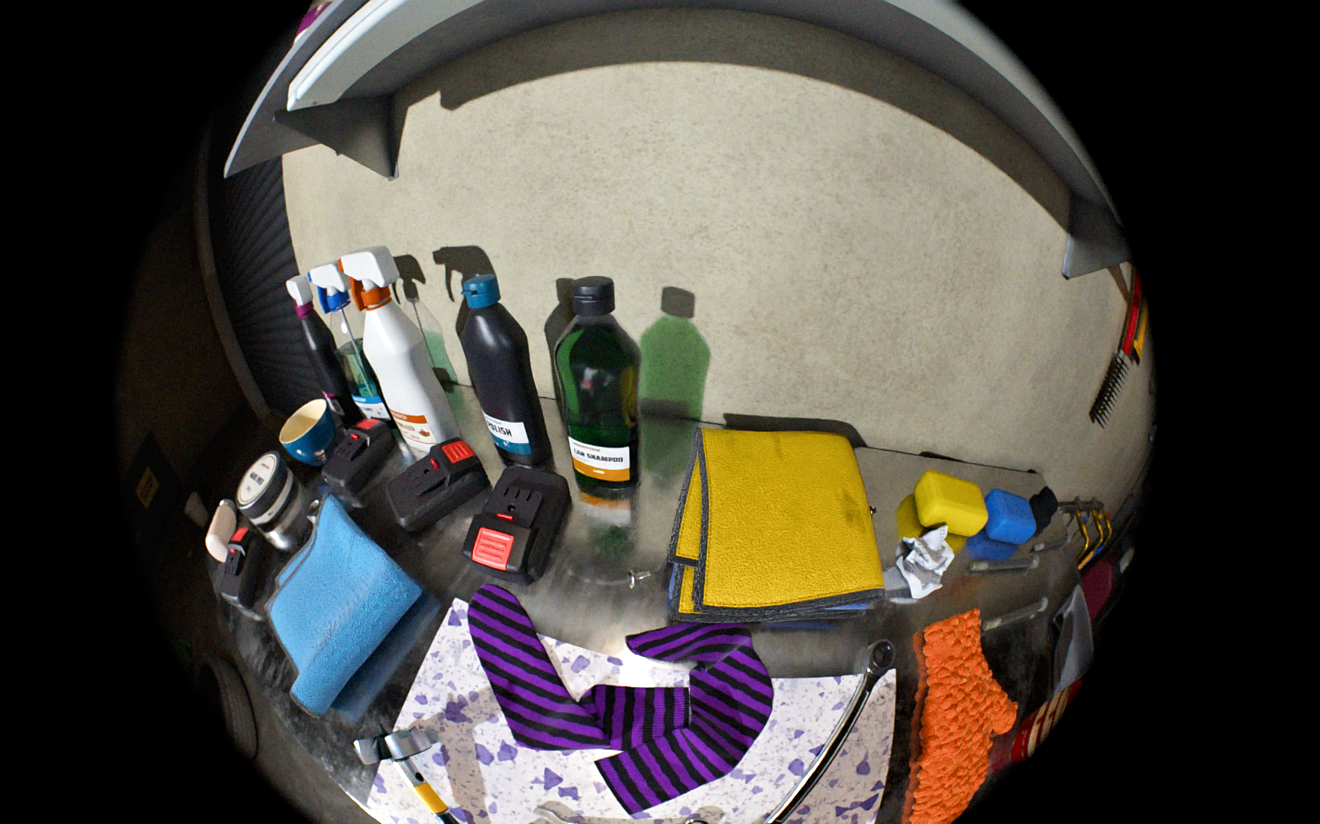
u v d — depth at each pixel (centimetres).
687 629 20.7
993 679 8.2
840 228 23.4
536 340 40.3
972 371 25.7
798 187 22.3
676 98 19.6
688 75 17.7
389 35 5.7
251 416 178.8
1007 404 25.3
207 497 90.2
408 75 16.1
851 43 9.9
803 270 27.2
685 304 32.9
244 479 22.9
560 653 20.0
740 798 9.9
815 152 19.6
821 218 23.4
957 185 14.9
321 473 32.0
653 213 27.6
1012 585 15.8
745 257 28.1
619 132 22.8
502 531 24.3
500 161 26.1
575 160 25.3
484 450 37.2
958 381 27.3
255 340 113.2
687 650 18.3
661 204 26.8
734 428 40.3
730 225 26.5
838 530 22.6
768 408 38.2
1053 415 21.0
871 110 14.5
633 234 29.4
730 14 11.8
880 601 21.0
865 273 25.1
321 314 48.2
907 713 11.5
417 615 20.8
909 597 20.4
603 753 13.8
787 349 32.9
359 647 14.7
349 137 17.8
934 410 30.9
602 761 13.1
